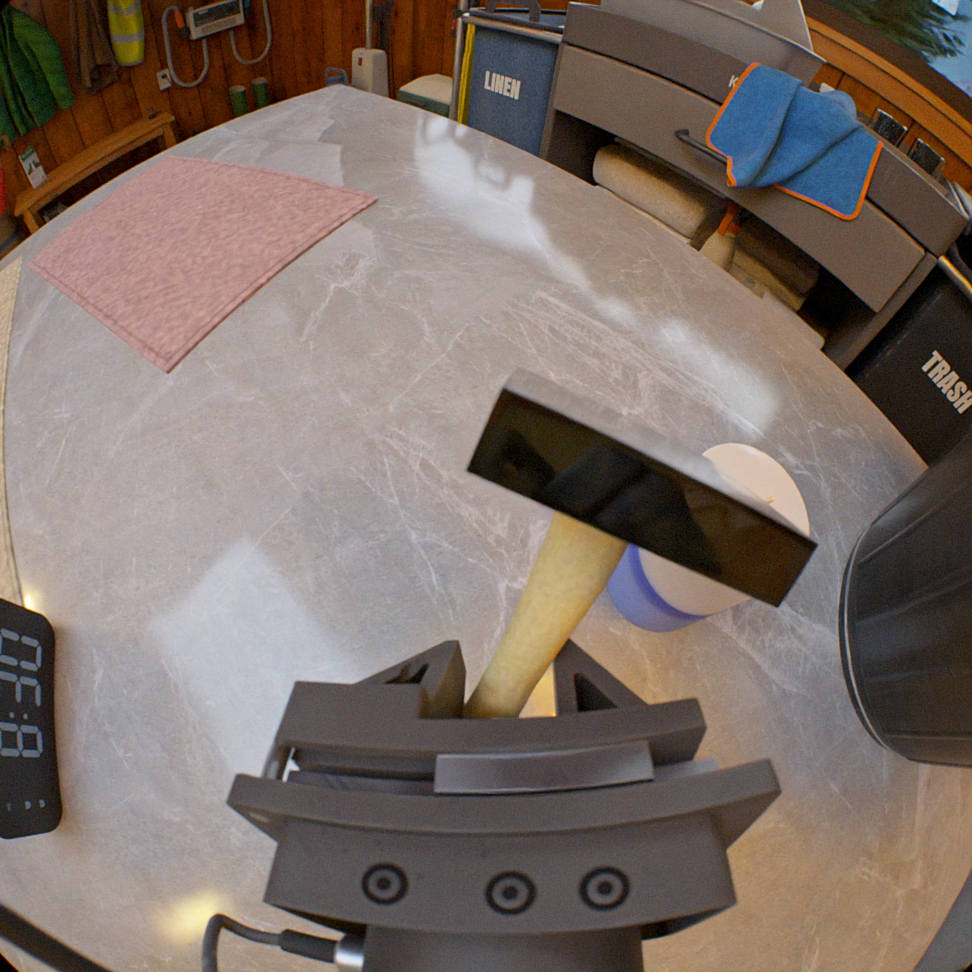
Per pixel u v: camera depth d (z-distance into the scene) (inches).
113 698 8.49
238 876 7.10
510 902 2.06
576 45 19.37
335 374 13.43
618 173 28.98
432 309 14.97
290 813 2.55
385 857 2.40
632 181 28.57
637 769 2.78
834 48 18.04
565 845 2.40
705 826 2.31
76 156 50.51
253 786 2.73
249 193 17.88
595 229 18.30
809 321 33.73
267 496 11.51
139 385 12.68
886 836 8.00
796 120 13.97
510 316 15.14
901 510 9.70
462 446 12.72
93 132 50.60
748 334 16.37
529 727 3.15
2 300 14.28
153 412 12.28
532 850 2.40
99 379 12.66
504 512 11.98
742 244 30.63
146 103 55.22
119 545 10.32
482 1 35.58
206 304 14.26
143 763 7.93
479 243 16.92
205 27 48.17
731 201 22.45
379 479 12.05
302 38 57.54
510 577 11.24
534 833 2.44
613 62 18.53
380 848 2.46
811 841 8.25
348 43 53.01
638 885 2.05
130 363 13.06
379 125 22.37
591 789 2.77
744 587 3.19
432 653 4.97
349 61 56.38
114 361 13.05
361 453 12.34
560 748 3.00
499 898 2.09
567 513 3.15
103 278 14.87
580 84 20.99
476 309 15.15
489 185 19.27
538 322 15.14
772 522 3.02
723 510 3.03
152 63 48.61
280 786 2.75
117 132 54.19
